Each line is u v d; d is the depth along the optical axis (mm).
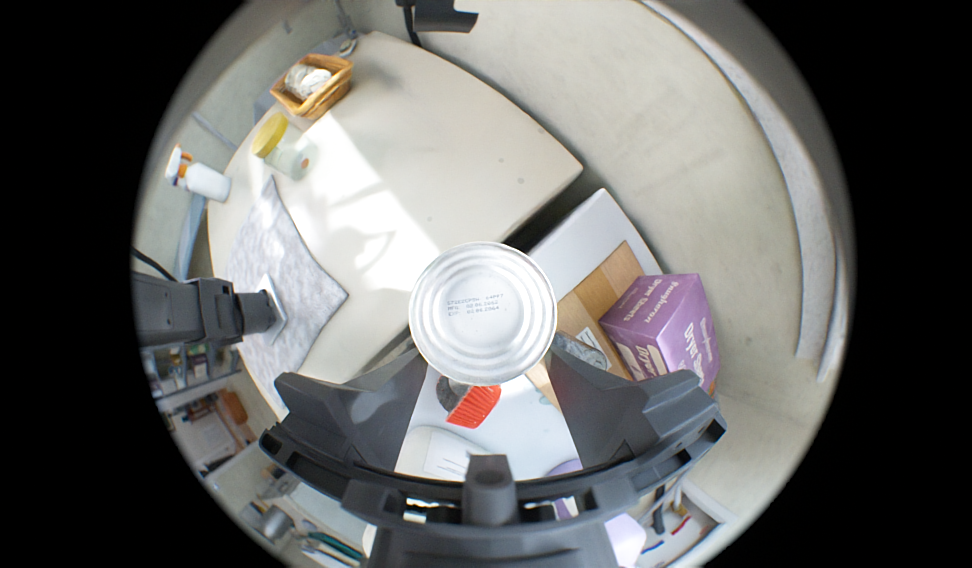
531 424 222
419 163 236
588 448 60
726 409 237
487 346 96
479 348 96
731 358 229
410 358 91
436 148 239
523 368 91
